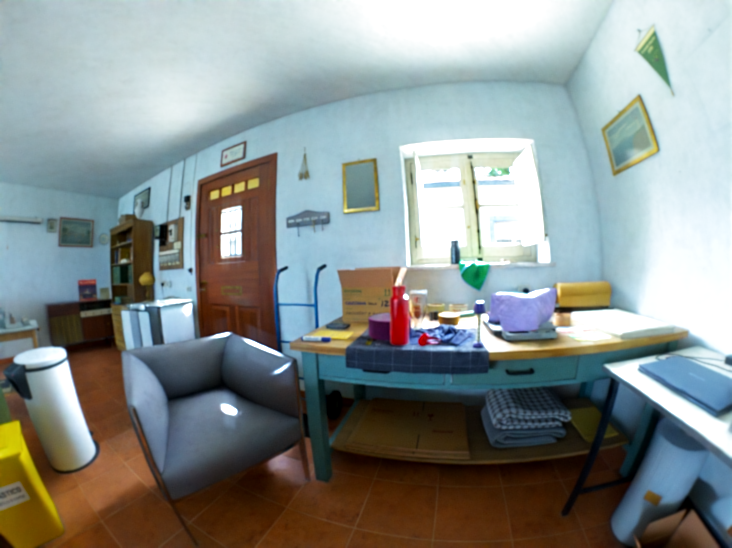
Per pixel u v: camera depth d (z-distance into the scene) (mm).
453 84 1494
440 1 789
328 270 1859
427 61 1298
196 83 1300
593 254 1234
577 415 955
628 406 774
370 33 1077
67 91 778
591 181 1206
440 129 1555
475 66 1273
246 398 1078
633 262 879
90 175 2081
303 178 1910
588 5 467
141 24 641
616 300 1045
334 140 1816
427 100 1569
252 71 1323
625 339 578
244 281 2130
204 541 548
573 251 1290
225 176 2200
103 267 2941
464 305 1373
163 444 585
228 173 2165
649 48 326
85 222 2578
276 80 1464
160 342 1532
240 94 1552
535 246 1564
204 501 771
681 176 444
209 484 638
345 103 1777
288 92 1627
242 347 1200
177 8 647
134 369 751
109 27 543
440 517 734
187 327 1851
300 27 1000
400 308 905
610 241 1097
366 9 892
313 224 1855
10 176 1154
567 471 756
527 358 709
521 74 1237
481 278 1489
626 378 434
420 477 1015
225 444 749
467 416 1269
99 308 2601
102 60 731
